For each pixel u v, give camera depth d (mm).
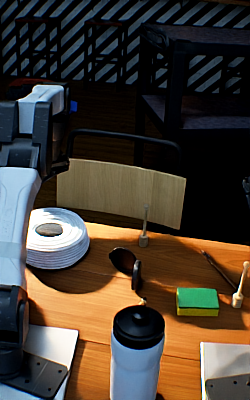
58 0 4731
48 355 720
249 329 805
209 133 1933
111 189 1414
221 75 4722
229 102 2337
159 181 1350
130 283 914
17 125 755
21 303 645
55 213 1030
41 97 799
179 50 1719
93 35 4804
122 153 3317
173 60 1733
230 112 2182
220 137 1954
